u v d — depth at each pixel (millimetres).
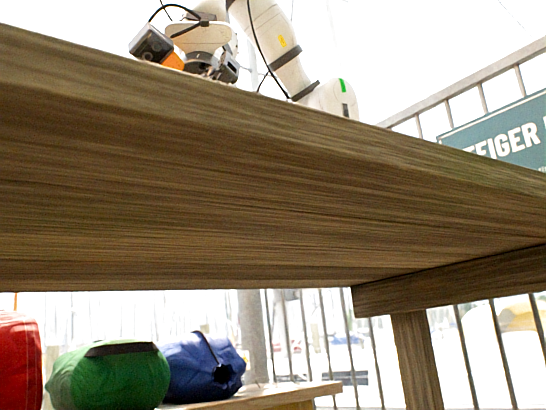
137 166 389
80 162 370
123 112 304
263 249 762
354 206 574
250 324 2012
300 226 641
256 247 741
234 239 674
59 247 615
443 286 1169
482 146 1429
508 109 1380
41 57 278
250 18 967
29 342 1131
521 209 682
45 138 327
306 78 1092
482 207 646
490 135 1414
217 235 641
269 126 372
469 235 831
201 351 1350
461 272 1137
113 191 446
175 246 678
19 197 429
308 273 1067
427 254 984
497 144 1395
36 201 443
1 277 761
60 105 288
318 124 406
